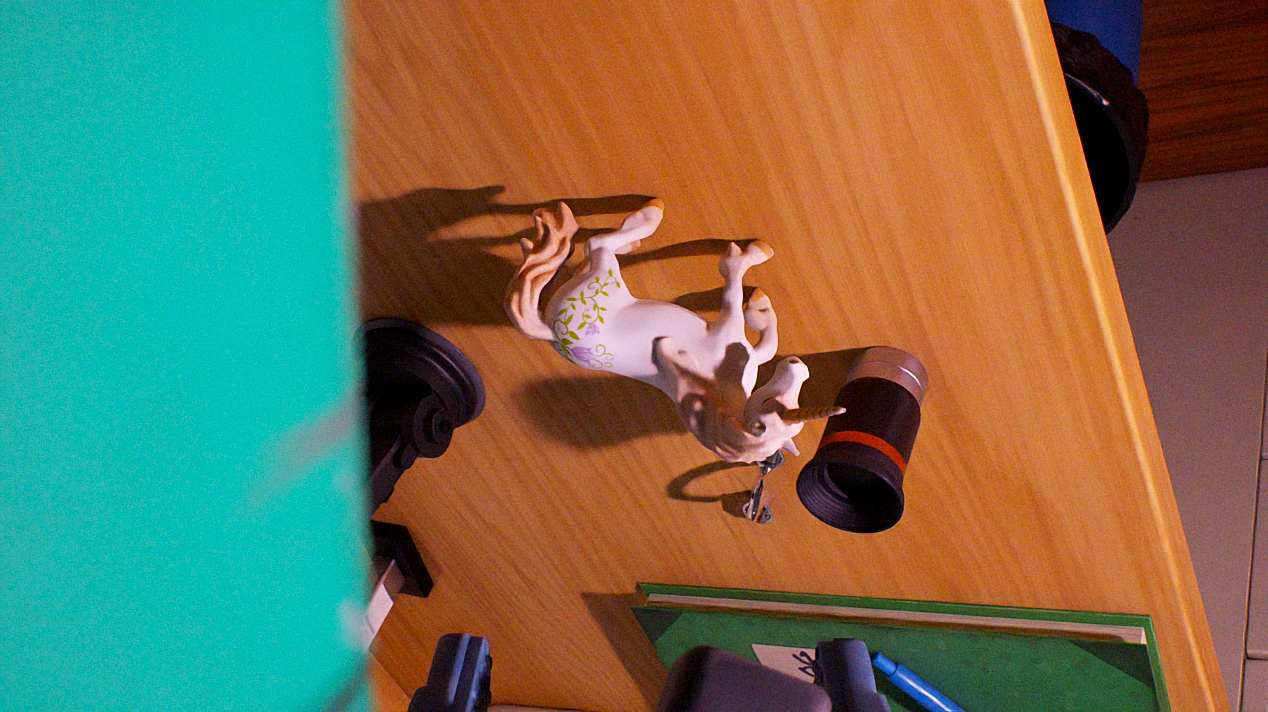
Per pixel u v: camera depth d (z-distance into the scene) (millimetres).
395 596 797
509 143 537
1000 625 635
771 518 641
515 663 861
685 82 484
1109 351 503
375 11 513
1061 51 1015
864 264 515
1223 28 1180
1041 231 475
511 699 901
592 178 534
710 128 495
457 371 646
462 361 647
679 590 725
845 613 675
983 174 466
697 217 529
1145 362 1140
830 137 479
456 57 515
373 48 527
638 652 793
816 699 163
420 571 805
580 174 535
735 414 474
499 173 551
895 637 655
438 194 573
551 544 742
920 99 454
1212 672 637
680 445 637
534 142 532
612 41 483
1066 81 1006
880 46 445
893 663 665
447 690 273
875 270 515
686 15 464
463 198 570
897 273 512
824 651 286
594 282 499
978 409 549
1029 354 518
